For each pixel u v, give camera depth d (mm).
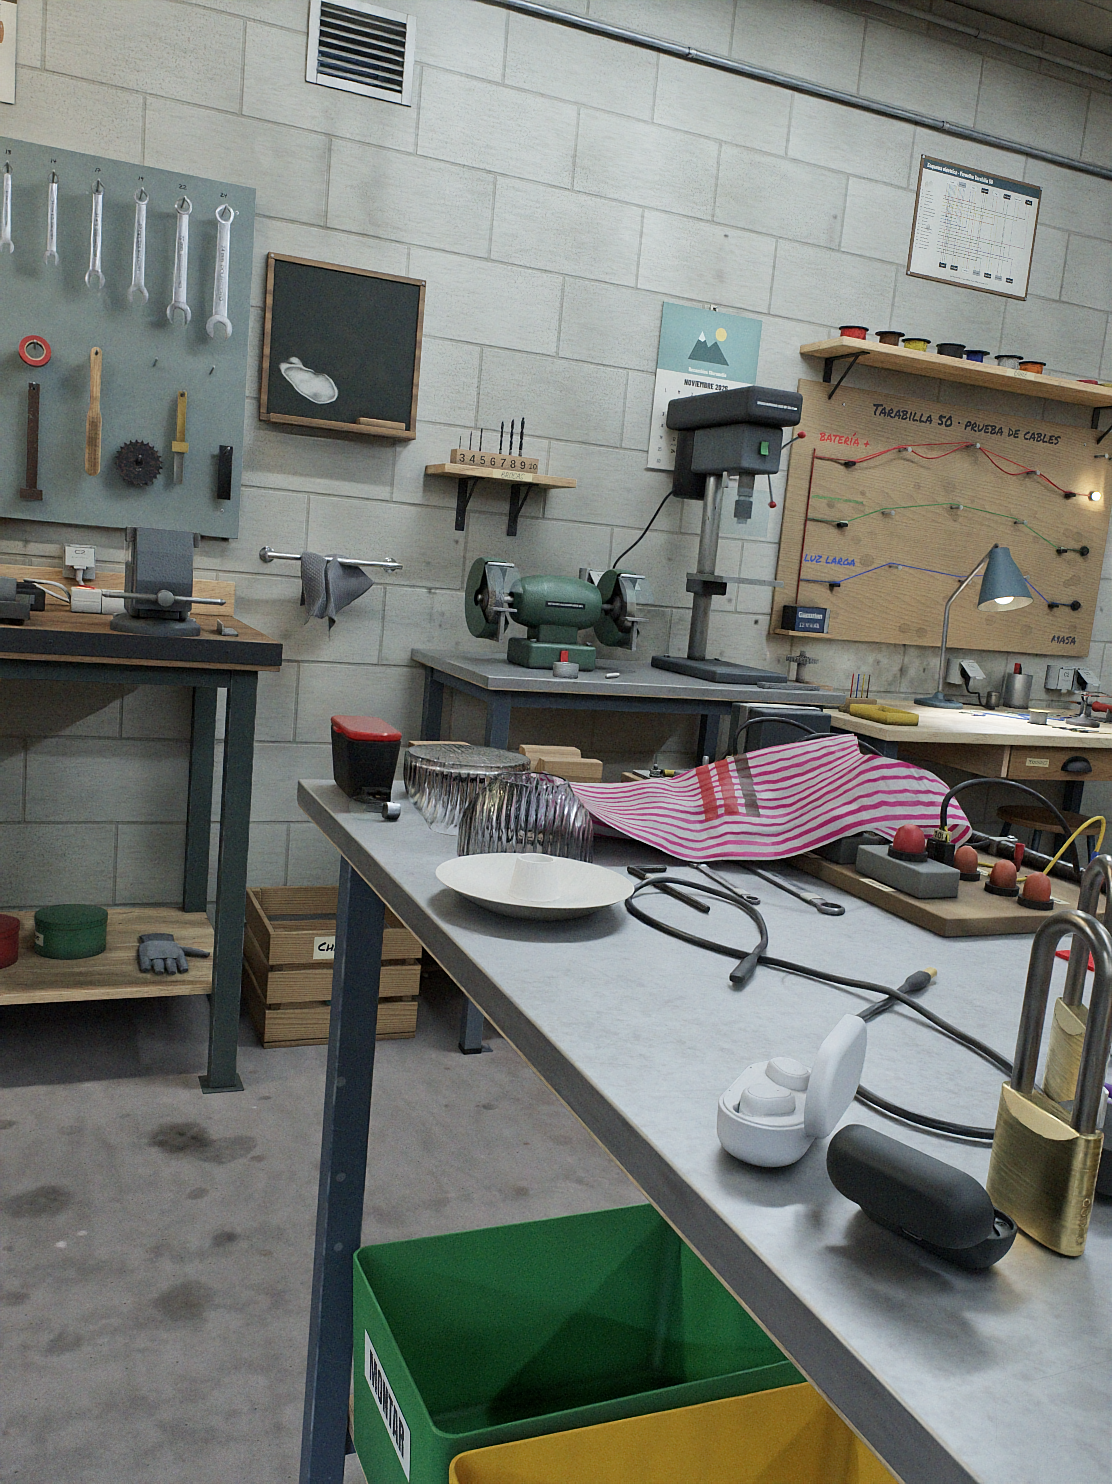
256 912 2770
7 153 2513
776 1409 1094
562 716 3259
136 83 2609
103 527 2736
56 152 2547
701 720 3384
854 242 3355
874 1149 450
